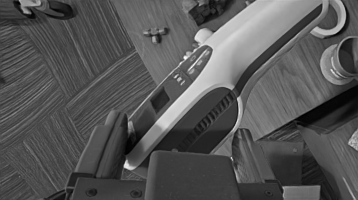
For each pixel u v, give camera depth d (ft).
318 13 0.569
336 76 1.618
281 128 4.074
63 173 3.037
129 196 0.246
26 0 1.995
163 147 0.449
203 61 0.472
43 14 2.349
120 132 0.362
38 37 2.399
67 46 2.599
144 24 1.253
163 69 1.371
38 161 2.807
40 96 2.608
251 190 0.364
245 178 0.500
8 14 2.037
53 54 2.540
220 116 0.513
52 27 2.434
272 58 0.558
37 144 2.746
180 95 0.444
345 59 1.682
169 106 0.440
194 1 1.162
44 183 2.919
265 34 0.505
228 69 0.478
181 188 0.218
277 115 1.678
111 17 2.760
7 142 2.562
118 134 0.355
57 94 2.721
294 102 1.690
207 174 0.252
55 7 2.167
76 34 2.608
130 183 0.261
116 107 3.161
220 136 0.543
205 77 0.453
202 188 0.231
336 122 1.977
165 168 0.227
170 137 0.450
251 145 0.528
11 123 2.527
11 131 2.550
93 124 3.084
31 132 2.667
